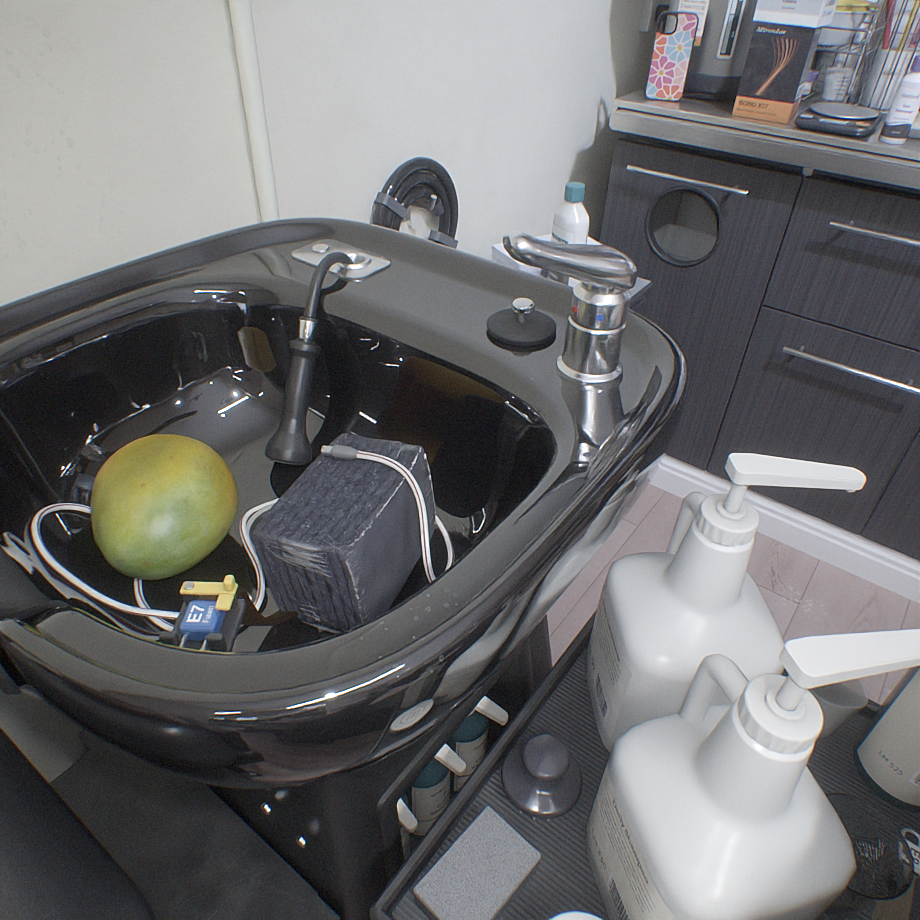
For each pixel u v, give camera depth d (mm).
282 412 824
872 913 607
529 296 746
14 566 502
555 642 1449
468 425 693
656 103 1377
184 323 770
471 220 1370
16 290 744
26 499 641
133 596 633
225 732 347
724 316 1505
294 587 594
